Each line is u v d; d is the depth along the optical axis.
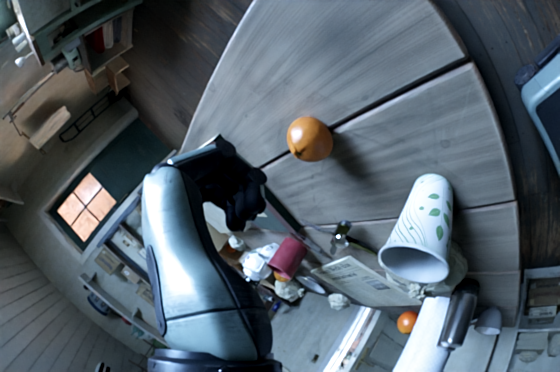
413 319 0.544
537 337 0.555
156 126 2.917
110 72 1.928
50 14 0.593
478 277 0.297
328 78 0.231
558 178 0.511
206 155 0.133
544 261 0.778
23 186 1.893
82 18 1.041
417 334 0.404
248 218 0.153
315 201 0.440
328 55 0.209
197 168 0.127
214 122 0.432
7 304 0.870
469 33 0.503
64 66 1.243
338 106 0.253
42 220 2.016
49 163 2.164
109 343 1.990
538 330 0.571
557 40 0.204
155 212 0.095
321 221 0.486
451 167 0.212
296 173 0.407
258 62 0.265
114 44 1.618
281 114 0.317
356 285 0.646
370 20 0.156
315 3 0.169
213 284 0.078
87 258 2.284
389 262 0.237
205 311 0.071
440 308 0.404
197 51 1.400
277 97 0.296
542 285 0.743
